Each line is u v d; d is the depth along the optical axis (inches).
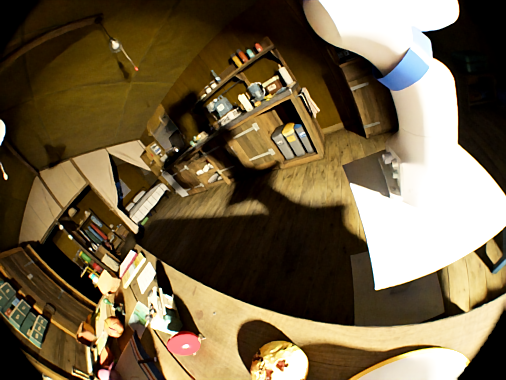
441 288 12.32
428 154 5.67
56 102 39.87
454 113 3.43
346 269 30.92
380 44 3.91
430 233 5.99
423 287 15.54
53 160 78.36
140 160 161.03
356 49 5.14
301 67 65.71
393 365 2.08
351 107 68.94
